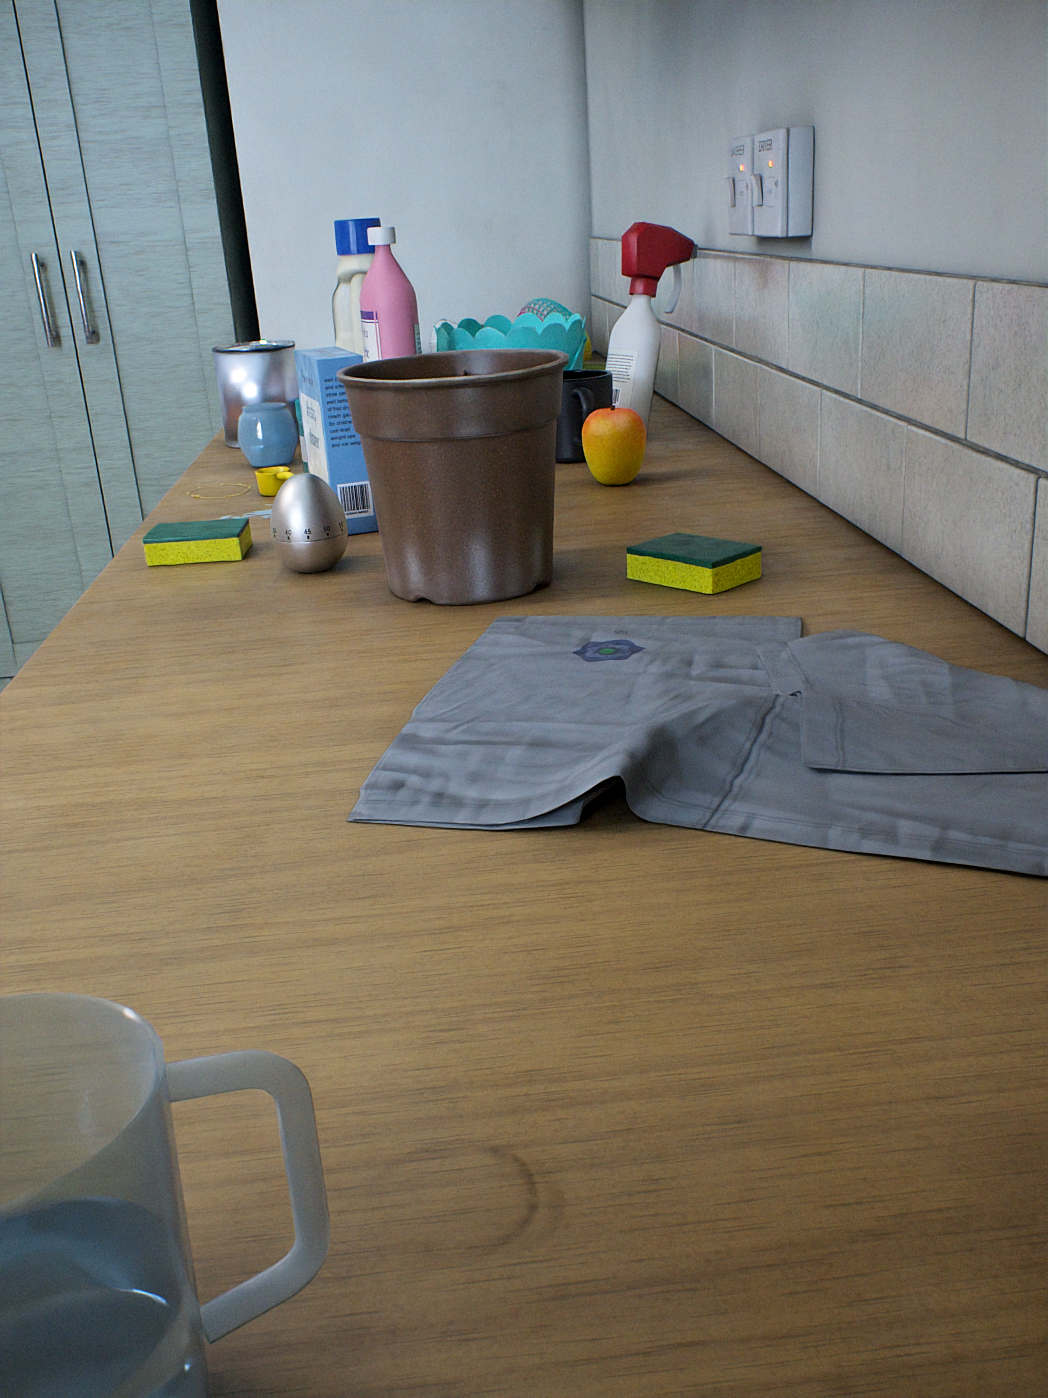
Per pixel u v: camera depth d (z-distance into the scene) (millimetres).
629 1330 319
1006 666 734
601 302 2282
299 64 2247
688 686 728
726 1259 338
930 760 609
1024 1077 399
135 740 711
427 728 695
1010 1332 311
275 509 1006
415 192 2336
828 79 1040
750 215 1200
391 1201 366
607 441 1235
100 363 2560
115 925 522
